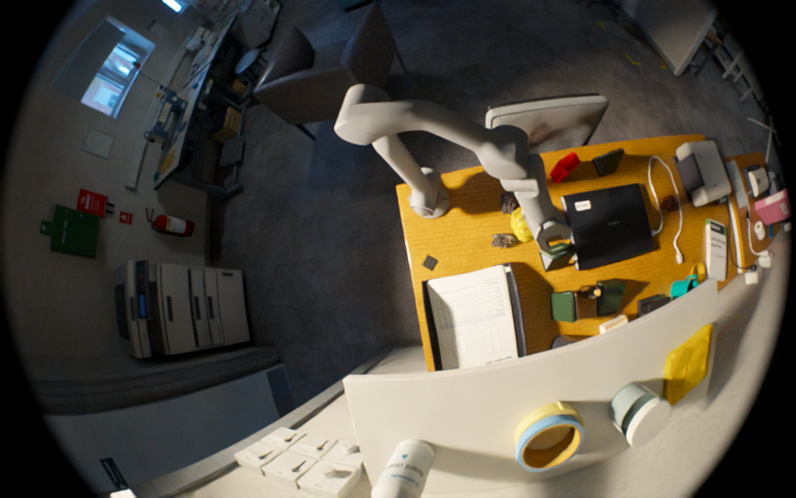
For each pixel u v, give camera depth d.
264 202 1.939
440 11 1.774
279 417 1.368
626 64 1.161
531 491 0.187
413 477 0.194
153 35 1.153
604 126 1.225
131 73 1.140
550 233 0.461
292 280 1.734
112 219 1.080
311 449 0.374
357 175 1.702
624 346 0.212
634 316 0.503
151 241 1.458
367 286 1.559
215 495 0.178
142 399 0.575
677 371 0.151
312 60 1.447
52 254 0.471
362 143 0.356
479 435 0.252
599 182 0.603
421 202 0.623
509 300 0.630
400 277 1.507
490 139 0.315
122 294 0.873
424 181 0.570
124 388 0.504
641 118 1.113
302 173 1.856
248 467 0.293
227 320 1.548
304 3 2.578
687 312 0.174
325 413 0.611
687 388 0.129
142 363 0.866
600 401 0.207
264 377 1.414
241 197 2.052
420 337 1.414
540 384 0.244
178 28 1.467
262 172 2.010
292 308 1.701
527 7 1.514
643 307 0.484
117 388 0.465
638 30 1.080
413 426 0.280
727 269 0.321
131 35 0.889
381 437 0.289
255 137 2.141
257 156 2.074
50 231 0.461
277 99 1.251
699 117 0.832
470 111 1.534
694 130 0.876
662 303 0.420
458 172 0.746
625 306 0.521
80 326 0.617
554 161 0.659
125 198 1.216
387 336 1.472
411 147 1.617
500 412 0.252
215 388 1.017
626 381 0.199
